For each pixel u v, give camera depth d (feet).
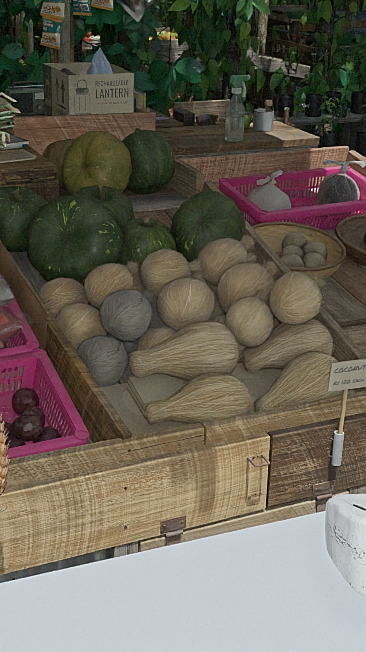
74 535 6.111
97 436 6.514
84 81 10.293
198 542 4.705
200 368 6.733
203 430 6.341
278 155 10.756
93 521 6.133
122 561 4.550
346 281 9.167
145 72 19.134
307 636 4.113
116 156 8.937
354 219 9.953
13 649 3.989
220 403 6.460
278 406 6.775
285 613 4.244
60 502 5.972
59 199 7.714
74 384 6.723
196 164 10.367
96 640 4.052
